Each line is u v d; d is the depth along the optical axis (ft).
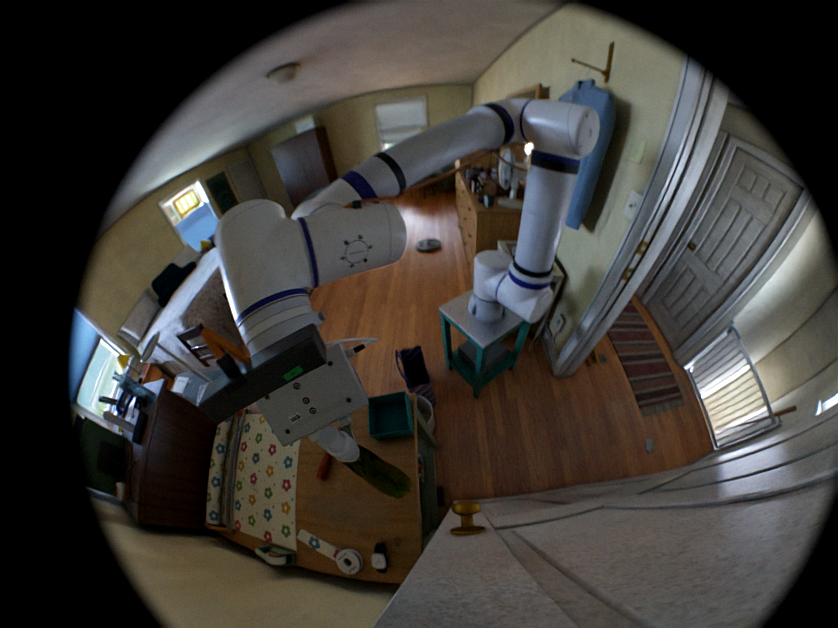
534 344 5.488
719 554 0.164
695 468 1.187
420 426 2.583
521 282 2.255
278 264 0.553
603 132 1.320
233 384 0.362
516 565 0.522
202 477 1.373
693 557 0.218
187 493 1.069
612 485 2.260
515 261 2.206
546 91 2.029
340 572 1.285
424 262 7.260
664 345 5.605
